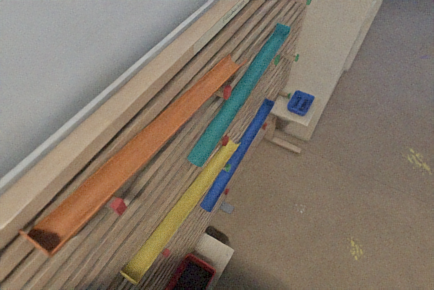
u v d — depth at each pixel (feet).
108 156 1.599
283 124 7.181
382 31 9.893
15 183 1.295
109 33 1.570
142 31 1.795
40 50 1.270
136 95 1.611
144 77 1.699
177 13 2.031
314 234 5.817
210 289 4.320
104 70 1.656
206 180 3.237
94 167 1.535
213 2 2.153
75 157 1.374
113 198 1.540
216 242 4.733
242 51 2.746
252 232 5.869
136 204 2.161
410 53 9.156
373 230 5.840
